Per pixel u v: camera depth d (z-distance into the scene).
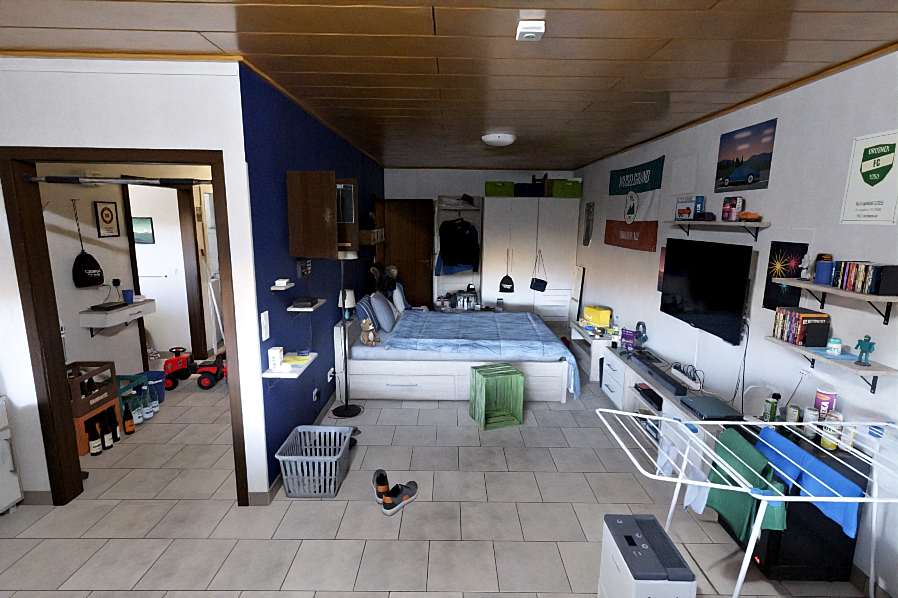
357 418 3.958
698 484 1.453
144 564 2.296
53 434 2.663
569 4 1.683
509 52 2.177
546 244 7.059
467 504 2.797
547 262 7.110
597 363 4.899
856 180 2.248
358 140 4.791
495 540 2.492
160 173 4.620
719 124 3.396
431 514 2.699
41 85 2.332
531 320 5.238
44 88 2.334
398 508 2.717
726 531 2.540
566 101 3.083
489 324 5.032
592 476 3.119
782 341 2.472
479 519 2.660
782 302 2.730
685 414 2.944
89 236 3.726
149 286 5.365
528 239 7.044
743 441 1.791
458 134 4.361
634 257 4.918
